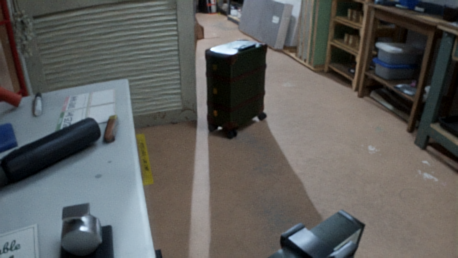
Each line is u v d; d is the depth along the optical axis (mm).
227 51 1909
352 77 2886
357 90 2873
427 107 1949
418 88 2077
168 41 2002
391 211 1589
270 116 2425
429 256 1344
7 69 1709
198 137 2178
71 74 1929
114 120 689
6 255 401
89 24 1792
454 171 1873
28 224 455
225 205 1640
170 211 1607
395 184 1767
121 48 1938
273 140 2143
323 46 3165
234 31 4826
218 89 2026
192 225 1530
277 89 2860
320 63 3268
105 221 463
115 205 491
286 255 894
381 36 2653
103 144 636
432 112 1917
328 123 2346
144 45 1969
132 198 504
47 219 465
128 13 1824
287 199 1673
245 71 2003
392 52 2293
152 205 1642
